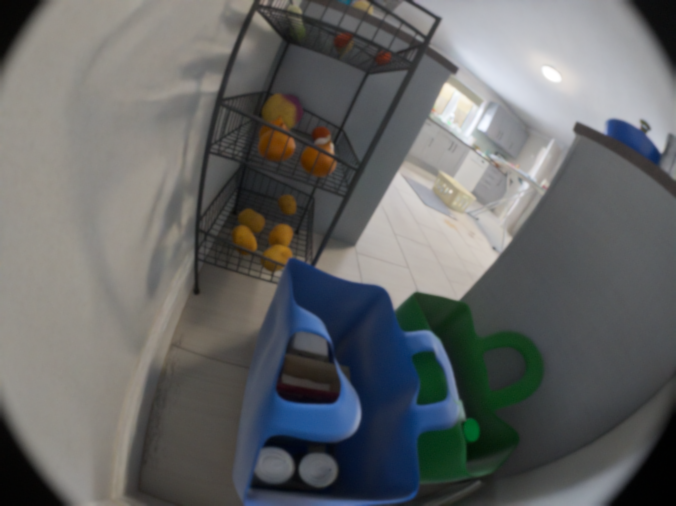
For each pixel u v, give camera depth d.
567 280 0.349
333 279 0.449
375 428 0.334
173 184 0.341
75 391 0.100
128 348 0.253
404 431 0.262
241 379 0.467
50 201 0.082
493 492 0.199
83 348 0.134
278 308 0.415
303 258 0.908
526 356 0.371
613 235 0.246
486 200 4.532
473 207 3.726
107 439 0.131
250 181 0.898
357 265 1.016
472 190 4.377
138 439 0.211
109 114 0.124
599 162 0.285
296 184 0.923
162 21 0.117
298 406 0.232
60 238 0.102
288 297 0.374
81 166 0.112
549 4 0.573
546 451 0.204
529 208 3.290
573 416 0.199
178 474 0.218
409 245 1.380
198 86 0.279
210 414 0.365
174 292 0.452
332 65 0.660
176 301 0.462
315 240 1.030
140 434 0.224
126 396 0.224
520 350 0.391
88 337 0.147
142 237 0.275
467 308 0.554
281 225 0.692
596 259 0.283
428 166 4.116
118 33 0.077
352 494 0.247
